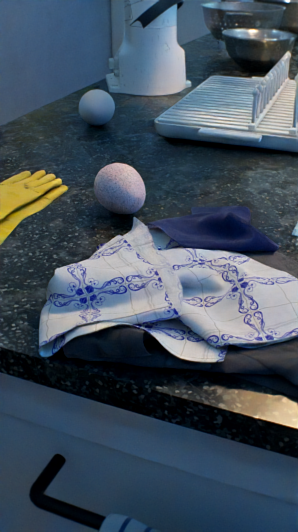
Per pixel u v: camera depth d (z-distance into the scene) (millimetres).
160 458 549
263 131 954
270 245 654
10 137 1026
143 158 930
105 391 490
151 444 544
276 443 446
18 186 798
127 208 716
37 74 2928
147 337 484
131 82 1276
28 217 744
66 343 496
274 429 440
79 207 769
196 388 470
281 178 859
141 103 1220
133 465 580
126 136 1027
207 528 583
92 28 3330
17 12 2675
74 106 1201
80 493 637
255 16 1661
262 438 449
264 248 651
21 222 731
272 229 714
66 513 542
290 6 1875
